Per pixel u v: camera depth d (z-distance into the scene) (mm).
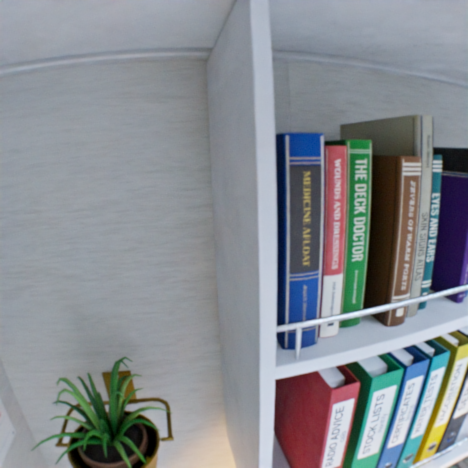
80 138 497
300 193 324
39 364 565
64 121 485
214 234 574
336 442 422
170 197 550
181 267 581
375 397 414
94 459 422
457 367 448
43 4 246
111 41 381
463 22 289
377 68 546
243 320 388
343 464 479
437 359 428
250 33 253
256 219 294
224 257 488
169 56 476
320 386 425
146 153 526
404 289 382
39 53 375
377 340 367
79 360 580
